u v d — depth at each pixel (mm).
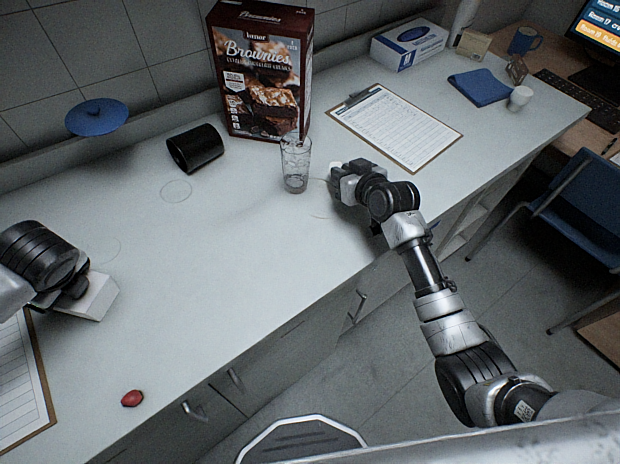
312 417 1104
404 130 924
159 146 853
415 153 877
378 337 1523
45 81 683
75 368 562
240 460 1033
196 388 569
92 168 802
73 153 777
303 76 709
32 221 440
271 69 709
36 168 752
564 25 1584
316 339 1000
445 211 785
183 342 593
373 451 114
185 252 691
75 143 765
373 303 1384
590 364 1504
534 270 1753
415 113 967
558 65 1452
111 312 616
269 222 741
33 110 704
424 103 1002
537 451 108
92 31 673
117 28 694
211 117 923
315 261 693
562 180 1200
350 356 1471
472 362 468
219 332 605
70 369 561
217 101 912
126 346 585
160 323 609
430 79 1071
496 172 859
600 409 256
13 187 751
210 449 1264
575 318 1447
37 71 664
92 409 531
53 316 607
